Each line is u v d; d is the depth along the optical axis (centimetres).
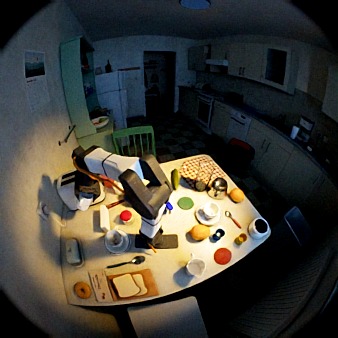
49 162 61.7
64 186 56.0
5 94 15.4
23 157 35.6
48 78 51.7
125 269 46.1
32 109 40.5
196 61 268.8
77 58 68.0
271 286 72.5
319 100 81.3
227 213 68.9
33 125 44.0
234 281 88.4
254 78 153.9
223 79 254.4
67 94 85.9
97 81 156.6
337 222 51.7
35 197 41.2
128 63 260.5
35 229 33.7
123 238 56.9
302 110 117.7
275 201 158.2
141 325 37.3
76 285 32.8
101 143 134.1
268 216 141.2
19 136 32.1
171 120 359.0
